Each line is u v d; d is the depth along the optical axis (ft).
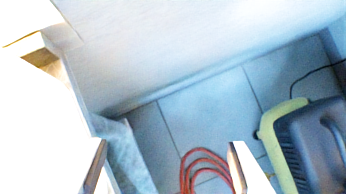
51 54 1.027
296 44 4.144
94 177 0.379
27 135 0.557
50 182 0.572
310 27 3.404
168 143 4.026
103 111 3.256
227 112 4.064
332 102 2.841
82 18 1.085
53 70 1.103
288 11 2.234
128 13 1.208
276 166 3.506
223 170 3.970
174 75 2.923
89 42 1.327
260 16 2.064
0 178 0.431
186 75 3.197
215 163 3.976
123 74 2.110
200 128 4.045
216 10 1.595
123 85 2.442
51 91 0.824
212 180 3.996
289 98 4.086
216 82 4.092
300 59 4.128
